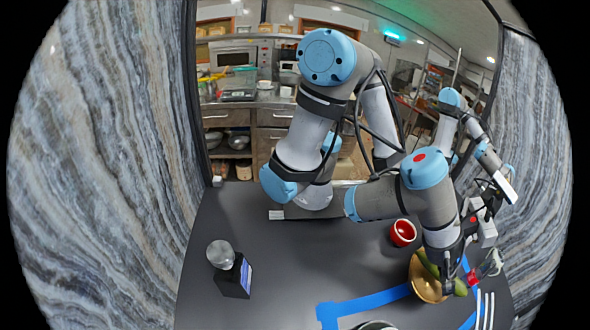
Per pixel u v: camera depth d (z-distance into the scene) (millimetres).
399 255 409
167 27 195
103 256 115
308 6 2577
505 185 167
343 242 445
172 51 248
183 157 390
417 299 297
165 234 291
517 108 216
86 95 83
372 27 2890
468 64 2976
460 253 159
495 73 275
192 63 309
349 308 303
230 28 2864
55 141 50
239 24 2772
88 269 82
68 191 74
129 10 82
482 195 240
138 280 174
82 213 94
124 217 175
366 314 288
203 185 541
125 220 176
